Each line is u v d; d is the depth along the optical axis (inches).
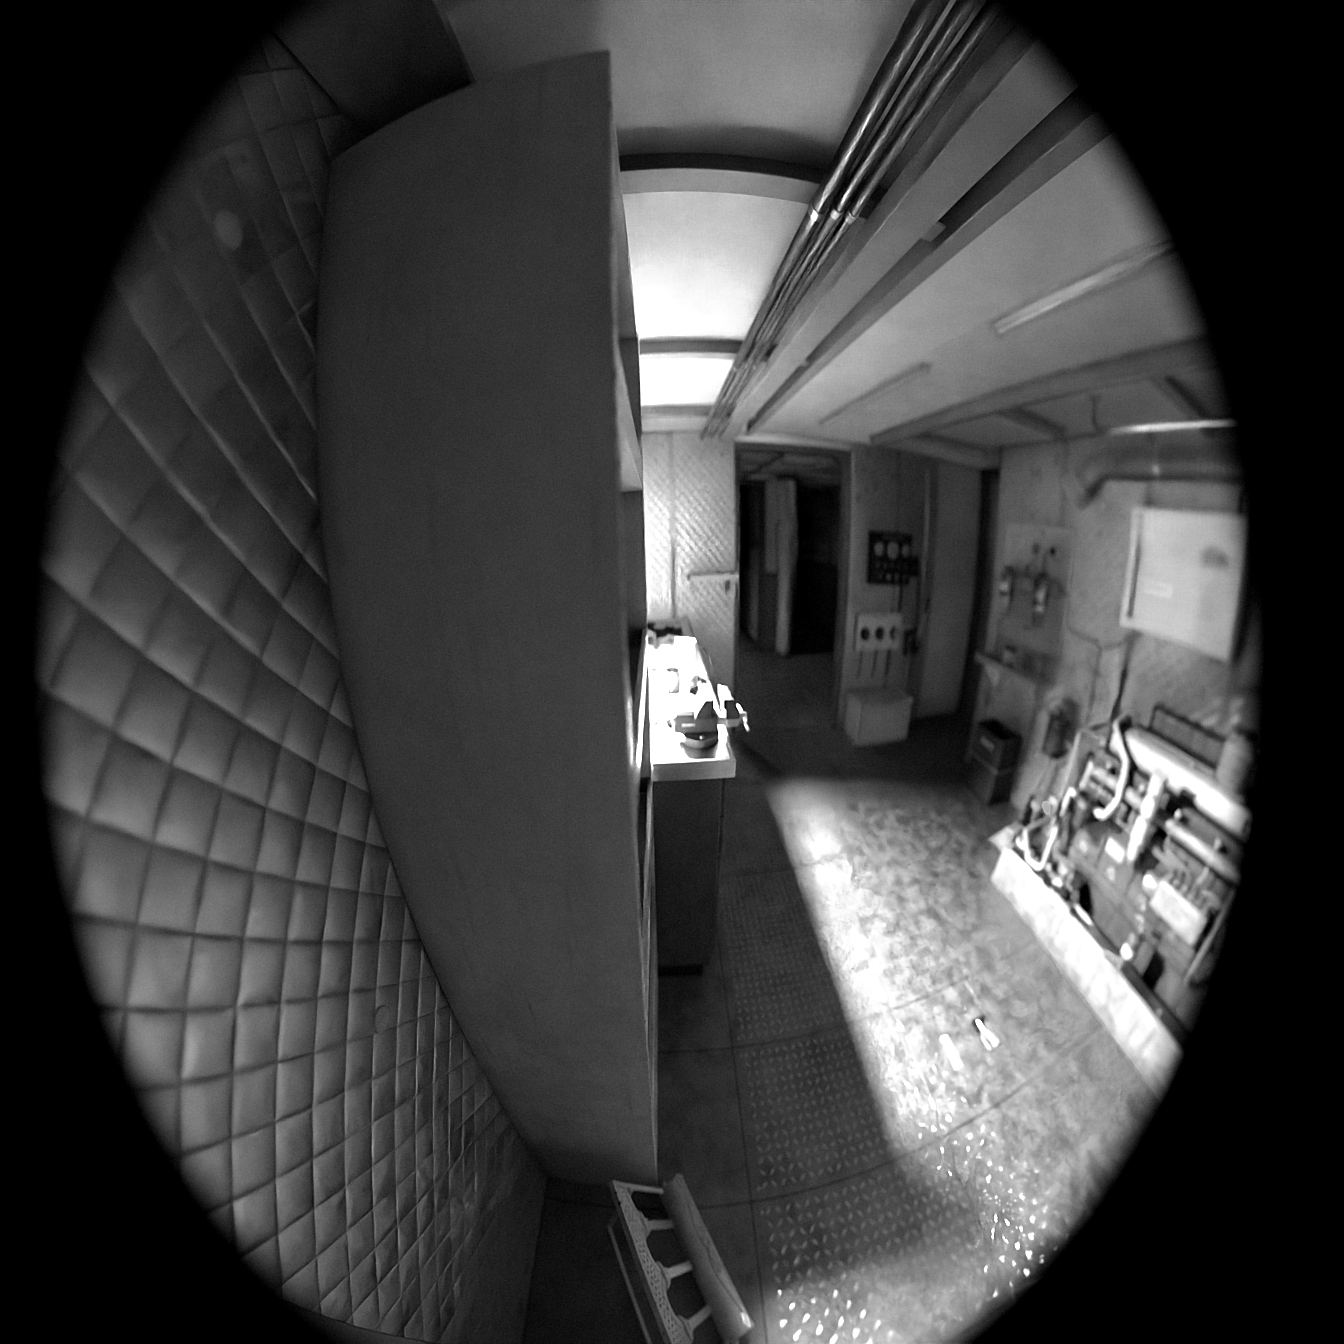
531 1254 19.80
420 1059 14.60
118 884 3.11
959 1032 34.02
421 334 10.15
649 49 10.94
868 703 107.59
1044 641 61.40
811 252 23.48
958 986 39.90
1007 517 71.72
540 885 15.26
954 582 109.09
